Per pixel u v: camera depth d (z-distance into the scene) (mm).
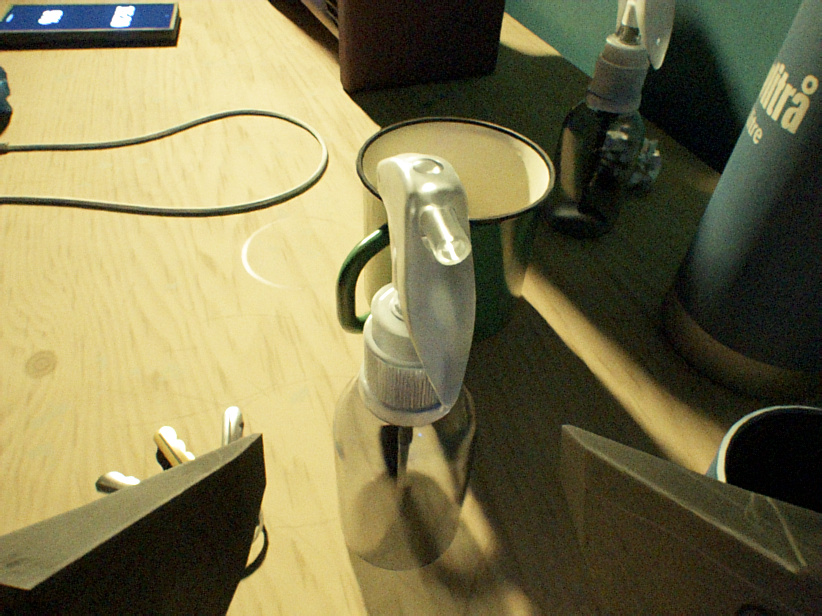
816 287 244
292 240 366
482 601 218
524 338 316
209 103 491
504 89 542
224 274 340
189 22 620
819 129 217
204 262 347
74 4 605
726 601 61
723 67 462
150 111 476
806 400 296
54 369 284
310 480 250
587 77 572
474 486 252
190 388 281
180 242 359
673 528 70
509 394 288
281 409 275
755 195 247
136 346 298
